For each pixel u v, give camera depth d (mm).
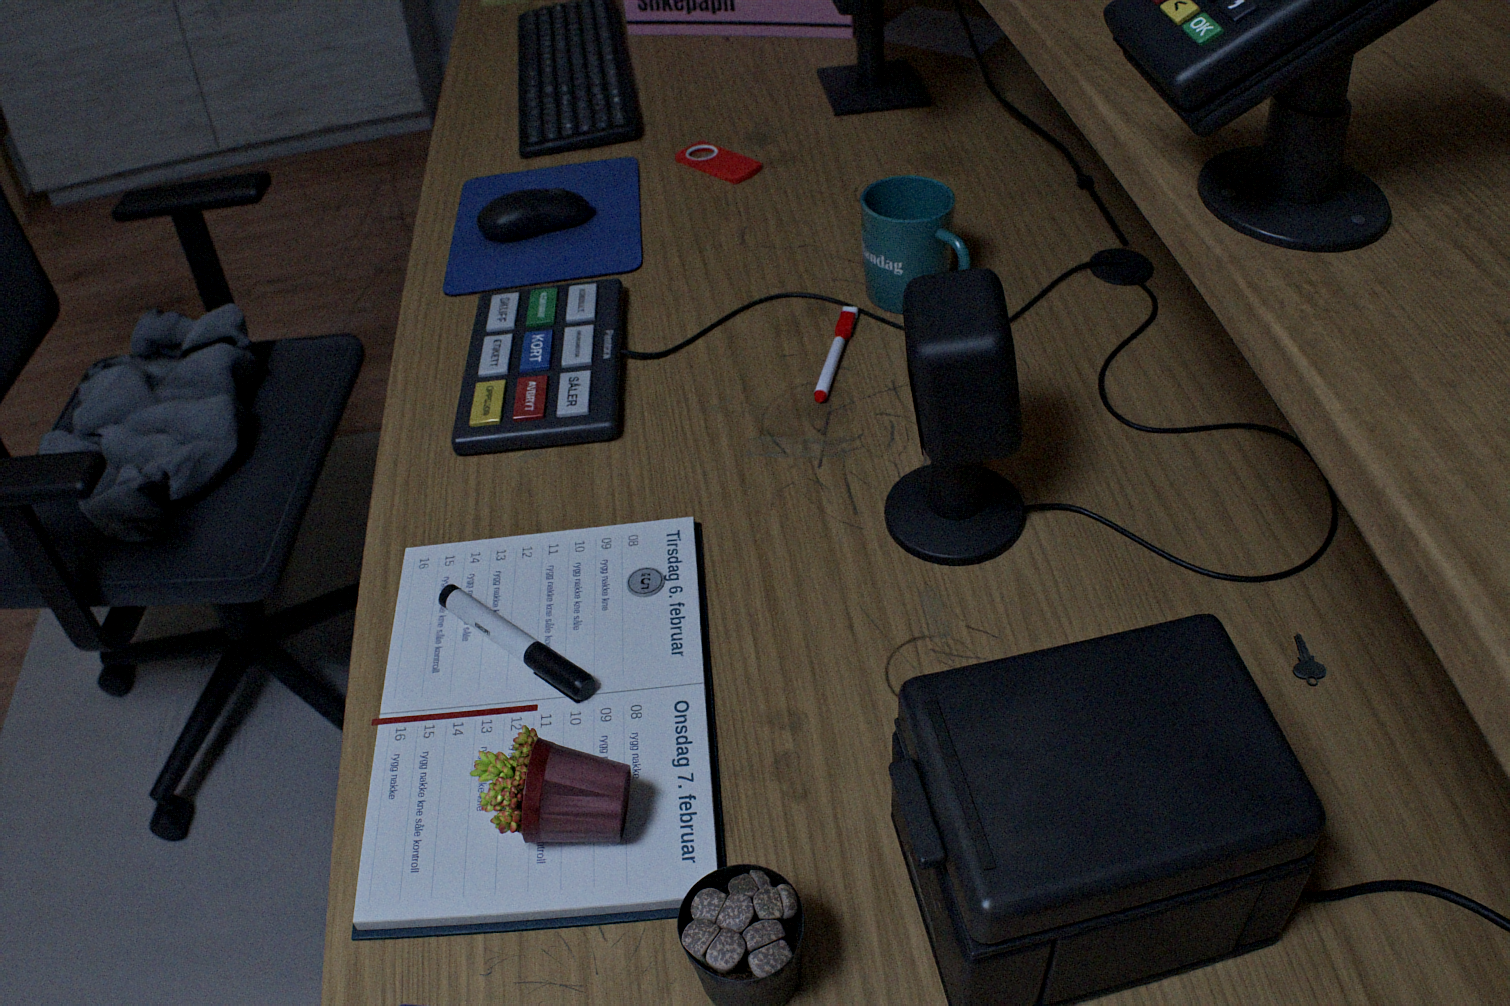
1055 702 601
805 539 879
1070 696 603
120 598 1302
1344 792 693
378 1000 637
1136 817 549
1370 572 818
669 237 1187
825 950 650
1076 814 553
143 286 2665
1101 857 536
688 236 1186
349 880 694
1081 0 711
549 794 660
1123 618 806
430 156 1362
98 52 2735
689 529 874
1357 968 610
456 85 1506
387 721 764
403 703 774
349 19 2818
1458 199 527
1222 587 819
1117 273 1092
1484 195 530
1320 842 670
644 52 1531
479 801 717
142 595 1298
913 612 823
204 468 1356
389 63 2914
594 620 817
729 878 629
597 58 1469
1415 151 562
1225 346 1013
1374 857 658
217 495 1381
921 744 593
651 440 968
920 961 641
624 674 783
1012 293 1084
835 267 1130
